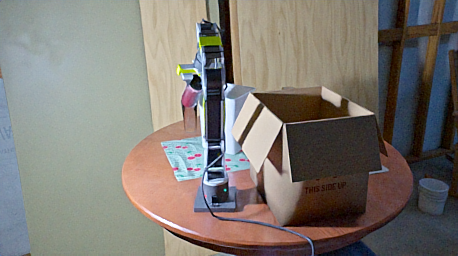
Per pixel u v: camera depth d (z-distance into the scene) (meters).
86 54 2.189
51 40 2.113
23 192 2.166
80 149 2.248
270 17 2.577
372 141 1.172
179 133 1.939
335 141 1.143
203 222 1.235
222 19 2.744
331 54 2.807
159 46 2.298
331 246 1.263
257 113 1.292
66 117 2.194
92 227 2.340
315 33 2.733
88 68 2.203
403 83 3.642
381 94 3.566
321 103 1.511
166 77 2.335
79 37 2.164
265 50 2.588
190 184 1.460
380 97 3.571
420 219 2.984
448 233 2.835
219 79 1.177
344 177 1.222
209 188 1.291
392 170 1.557
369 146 1.167
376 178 1.496
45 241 2.248
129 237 2.440
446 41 3.720
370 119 1.178
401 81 3.625
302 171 1.109
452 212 3.077
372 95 3.001
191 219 1.251
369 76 2.969
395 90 3.501
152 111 2.324
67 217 2.275
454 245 2.716
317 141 1.130
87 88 2.216
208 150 1.296
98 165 2.300
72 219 2.287
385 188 1.427
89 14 2.168
